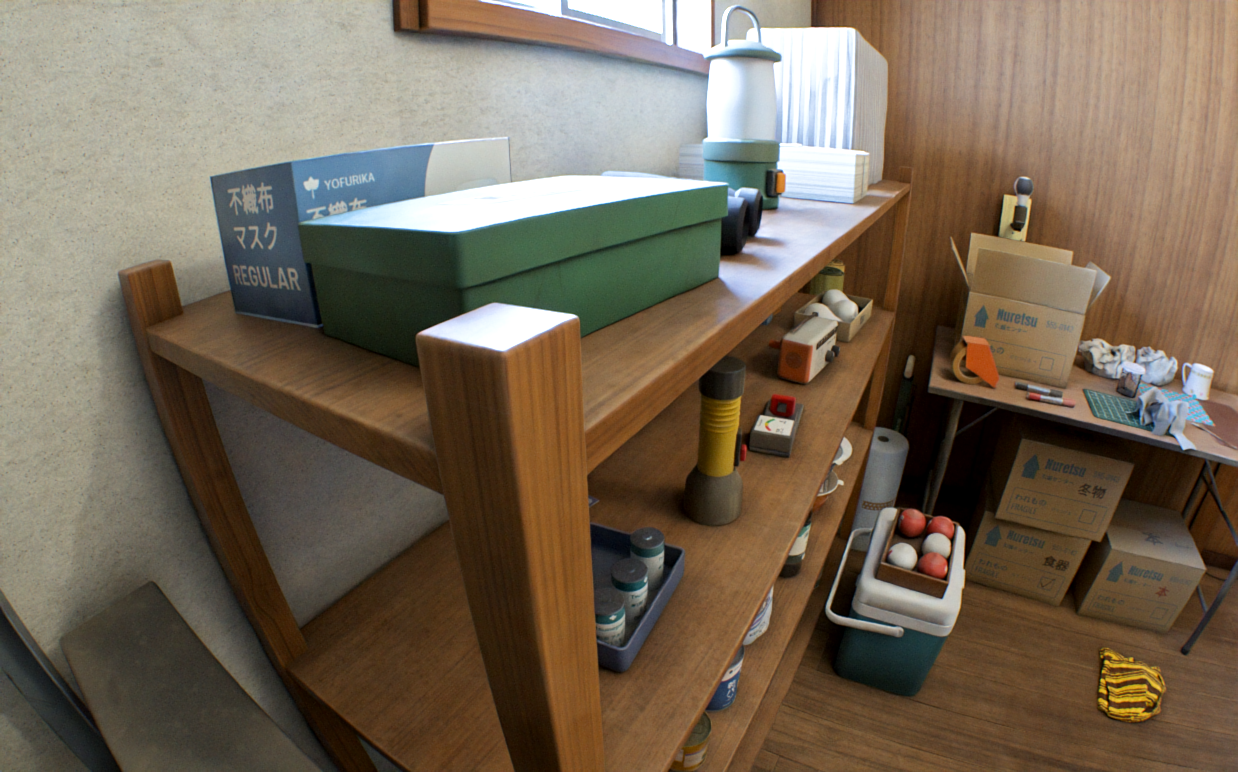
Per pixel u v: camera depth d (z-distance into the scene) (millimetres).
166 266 352
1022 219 1563
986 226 1793
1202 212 1327
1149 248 1486
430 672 521
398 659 534
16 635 265
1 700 288
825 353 1158
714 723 863
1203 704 1133
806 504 763
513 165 737
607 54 823
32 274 296
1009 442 1686
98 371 360
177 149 374
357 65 498
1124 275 1572
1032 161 1614
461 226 214
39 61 252
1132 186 1446
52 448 333
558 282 260
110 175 332
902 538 1503
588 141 866
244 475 502
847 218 684
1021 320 1480
